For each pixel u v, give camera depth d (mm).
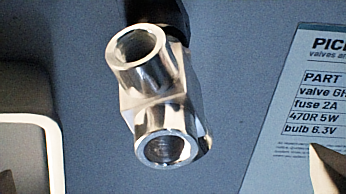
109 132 335
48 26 292
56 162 293
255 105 330
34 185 350
